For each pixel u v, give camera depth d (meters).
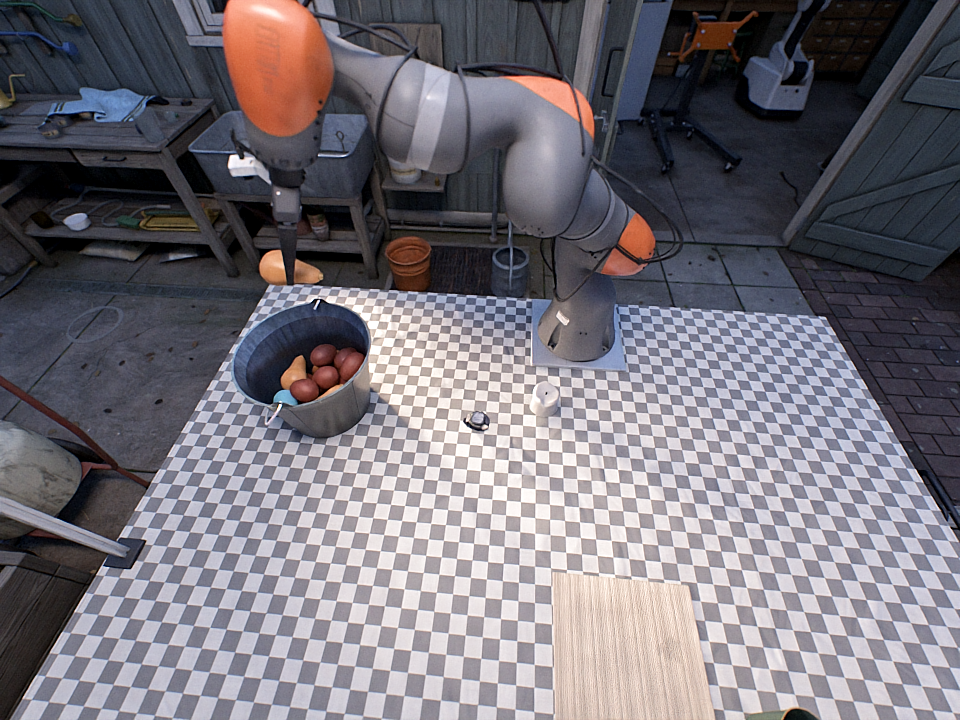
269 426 1.134
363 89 0.606
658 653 0.814
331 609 0.865
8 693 1.234
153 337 2.354
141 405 2.072
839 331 2.361
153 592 0.886
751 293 2.559
